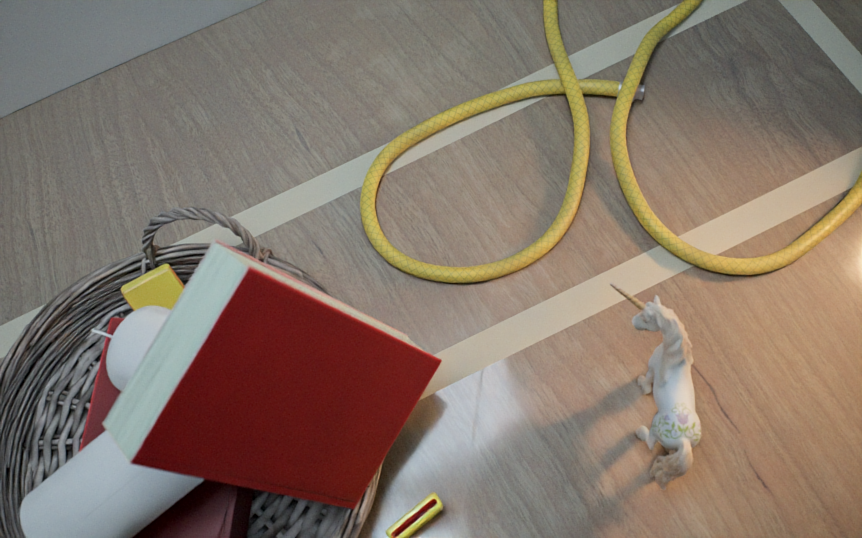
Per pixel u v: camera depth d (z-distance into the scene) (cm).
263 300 45.1
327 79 78.2
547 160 73.2
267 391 48.0
